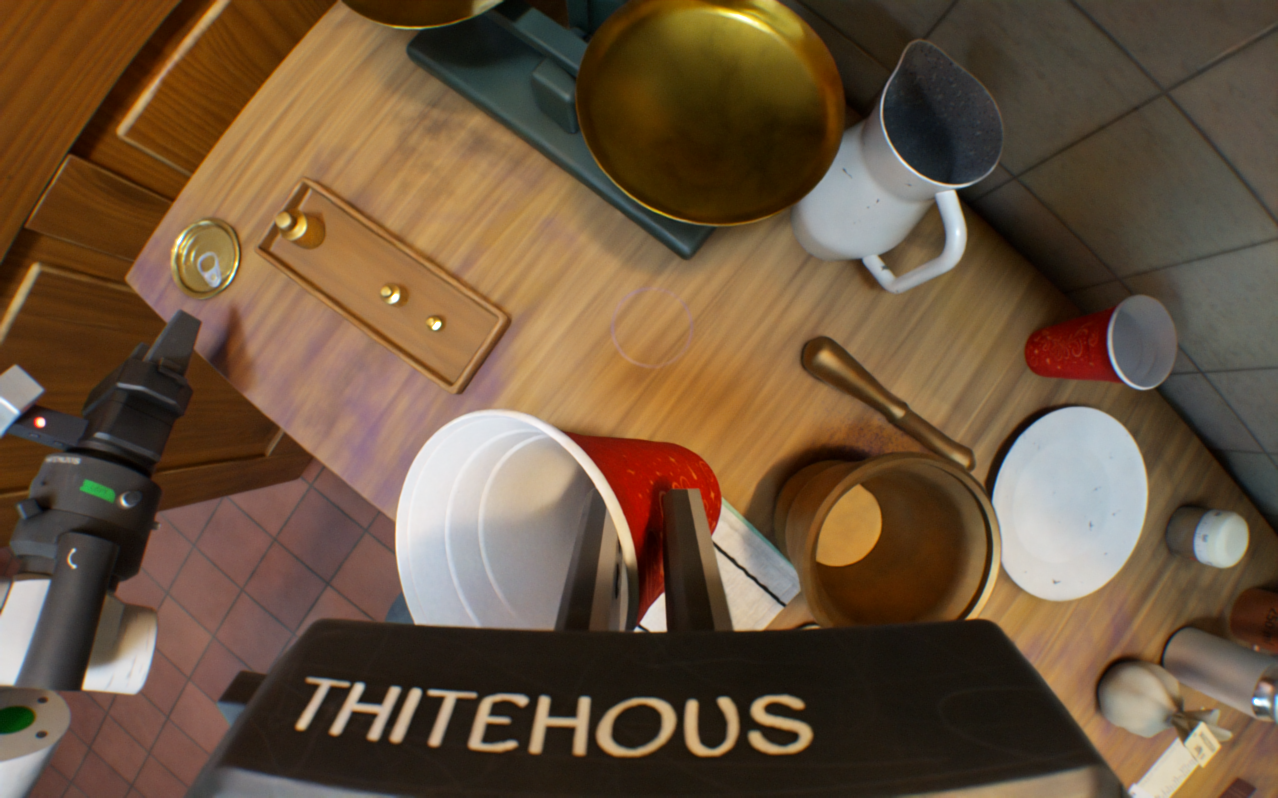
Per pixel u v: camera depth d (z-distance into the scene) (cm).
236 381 42.1
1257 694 36.0
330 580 125.8
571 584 8.5
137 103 39.1
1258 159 25.3
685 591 8.3
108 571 25.0
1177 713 38.5
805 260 44.8
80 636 22.1
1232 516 41.2
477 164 43.3
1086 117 32.3
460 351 42.4
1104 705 44.5
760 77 32.3
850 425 44.9
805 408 44.7
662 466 15.7
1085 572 44.7
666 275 44.1
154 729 122.2
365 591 126.3
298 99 42.4
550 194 43.6
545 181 43.6
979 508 32.6
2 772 21.8
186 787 122.6
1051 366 42.5
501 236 43.4
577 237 43.7
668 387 44.1
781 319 44.6
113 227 44.1
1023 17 29.5
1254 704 36.2
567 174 43.7
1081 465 45.7
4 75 27.9
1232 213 29.3
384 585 126.6
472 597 14.6
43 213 36.1
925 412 45.3
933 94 30.5
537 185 43.6
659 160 32.0
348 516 126.1
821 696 5.1
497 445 14.3
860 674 5.3
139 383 30.2
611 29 29.8
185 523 123.5
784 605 44.2
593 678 5.3
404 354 40.9
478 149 43.3
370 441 42.8
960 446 43.2
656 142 32.0
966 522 33.5
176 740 122.7
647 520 12.4
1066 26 28.0
